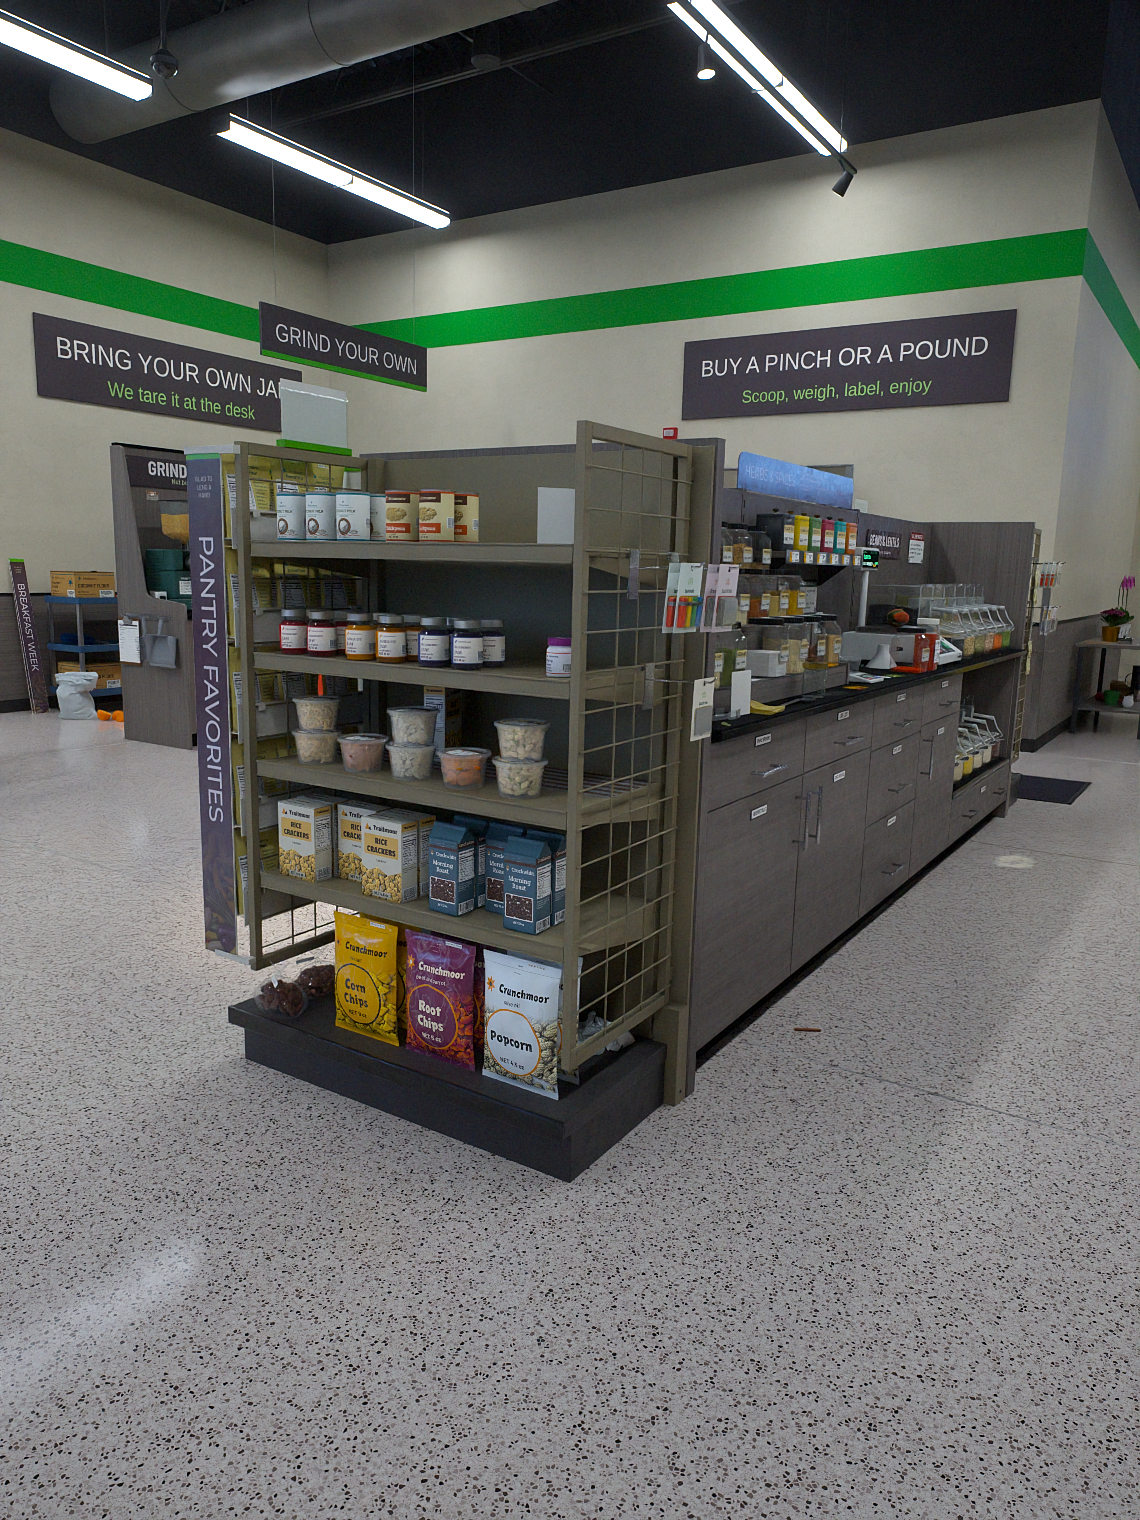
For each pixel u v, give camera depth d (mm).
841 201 8085
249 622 2536
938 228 7747
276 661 2509
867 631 4361
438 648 2286
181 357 9550
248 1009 2675
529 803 2203
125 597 7282
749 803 2720
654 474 2388
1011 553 5516
